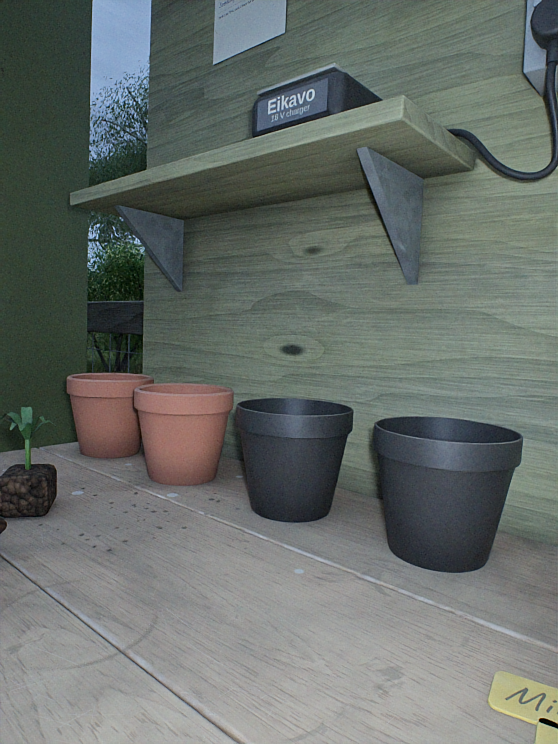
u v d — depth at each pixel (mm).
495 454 410
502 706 274
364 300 642
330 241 671
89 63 1032
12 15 913
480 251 546
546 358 508
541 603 389
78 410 758
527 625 358
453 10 552
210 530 511
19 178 951
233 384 801
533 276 512
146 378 834
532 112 506
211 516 550
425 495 426
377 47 614
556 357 502
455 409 571
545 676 304
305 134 486
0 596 369
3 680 281
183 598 380
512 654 325
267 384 754
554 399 505
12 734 244
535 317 513
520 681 295
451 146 498
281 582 410
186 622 349
